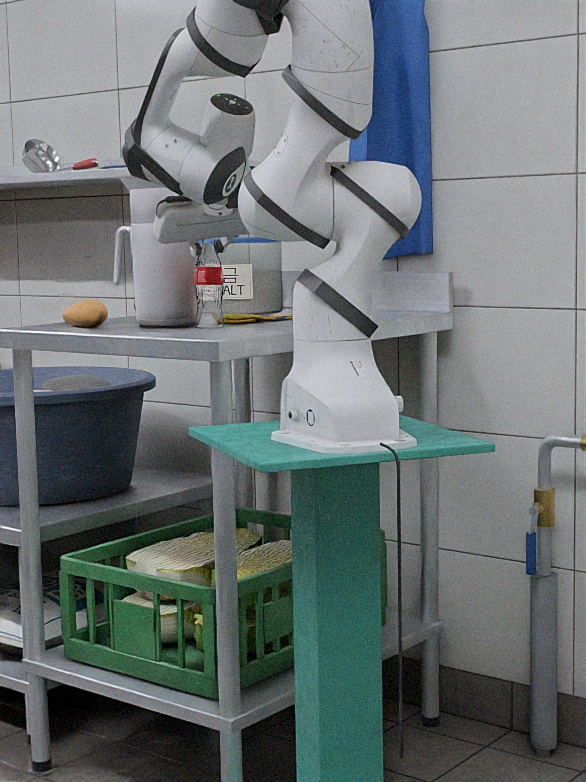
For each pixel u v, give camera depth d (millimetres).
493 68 2456
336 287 1755
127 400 2754
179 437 3090
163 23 2974
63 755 2513
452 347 2582
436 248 2580
